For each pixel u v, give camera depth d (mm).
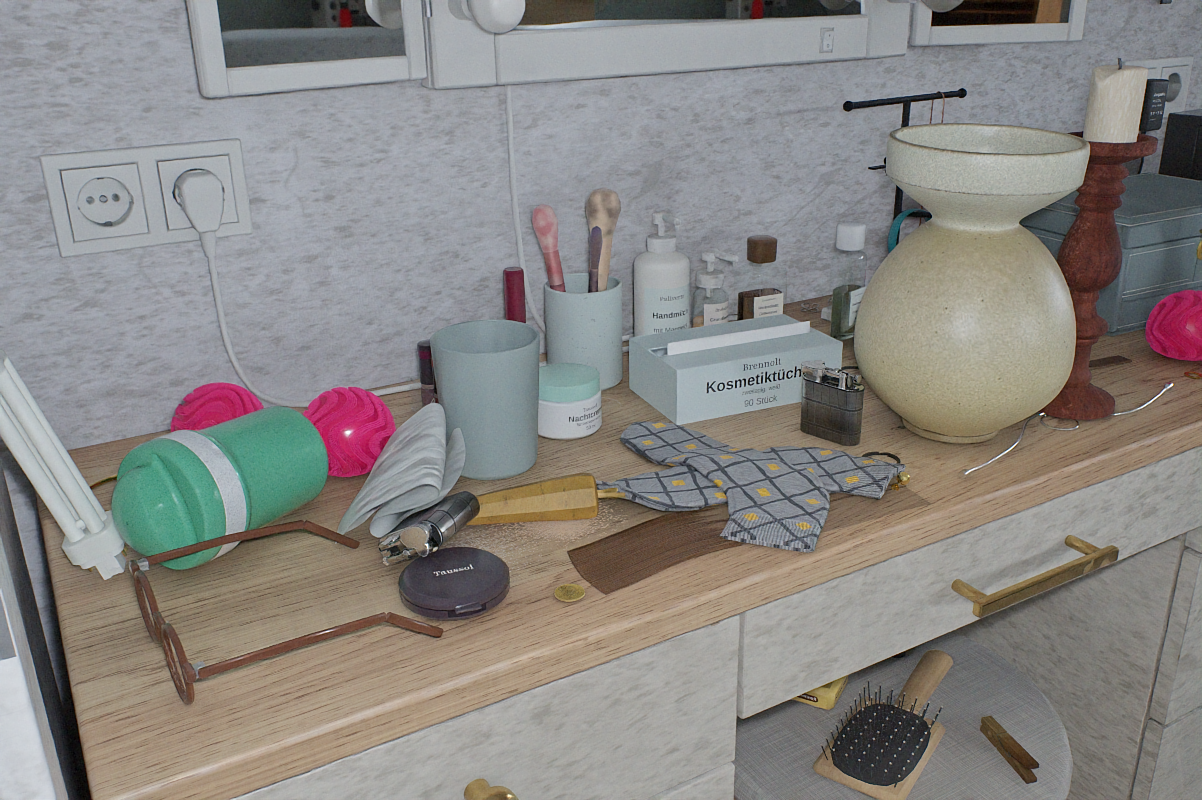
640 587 667
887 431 885
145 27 823
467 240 1015
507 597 659
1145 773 1074
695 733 700
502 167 1010
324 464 753
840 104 1192
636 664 653
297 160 912
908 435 876
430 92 952
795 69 1146
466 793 613
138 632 632
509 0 828
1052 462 823
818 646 736
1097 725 1112
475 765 613
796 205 1206
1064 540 850
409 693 572
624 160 1075
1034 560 837
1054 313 790
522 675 603
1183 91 1481
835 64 1171
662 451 842
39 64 796
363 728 559
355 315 982
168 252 883
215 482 667
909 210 1133
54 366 866
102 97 823
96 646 619
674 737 691
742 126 1134
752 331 950
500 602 649
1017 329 778
